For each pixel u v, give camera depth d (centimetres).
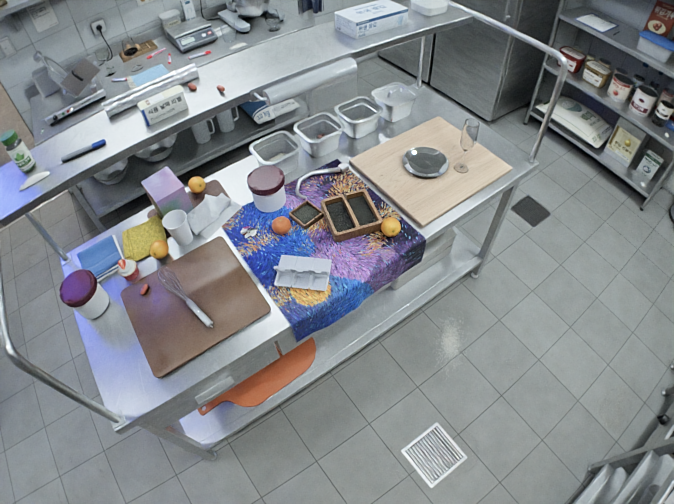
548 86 316.2
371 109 167.6
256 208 145.1
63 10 198.3
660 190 263.1
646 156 242.2
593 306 210.0
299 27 238.2
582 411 175.9
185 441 140.4
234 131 284.6
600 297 213.0
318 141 150.8
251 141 307.9
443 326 209.4
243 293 122.8
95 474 167.2
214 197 146.1
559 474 159.4
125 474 168.1
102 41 227.9
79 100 194.1
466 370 194.3
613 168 256.9
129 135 100.0
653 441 133.3
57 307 225.4
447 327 208.8
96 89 195.7
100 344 115.1
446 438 176.7
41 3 187.2
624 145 249.3
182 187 132.4
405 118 173.9
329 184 150.6
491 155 155.0
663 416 138.2
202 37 228.6
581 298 213.7
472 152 156.3
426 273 205.9
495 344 201.4
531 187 267.1
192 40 226.5
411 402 186.6
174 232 129.1
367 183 150.3
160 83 108.3
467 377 192.1
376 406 186.4
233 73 115.3
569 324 204.7
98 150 97.3
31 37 196.4
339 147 163.4
